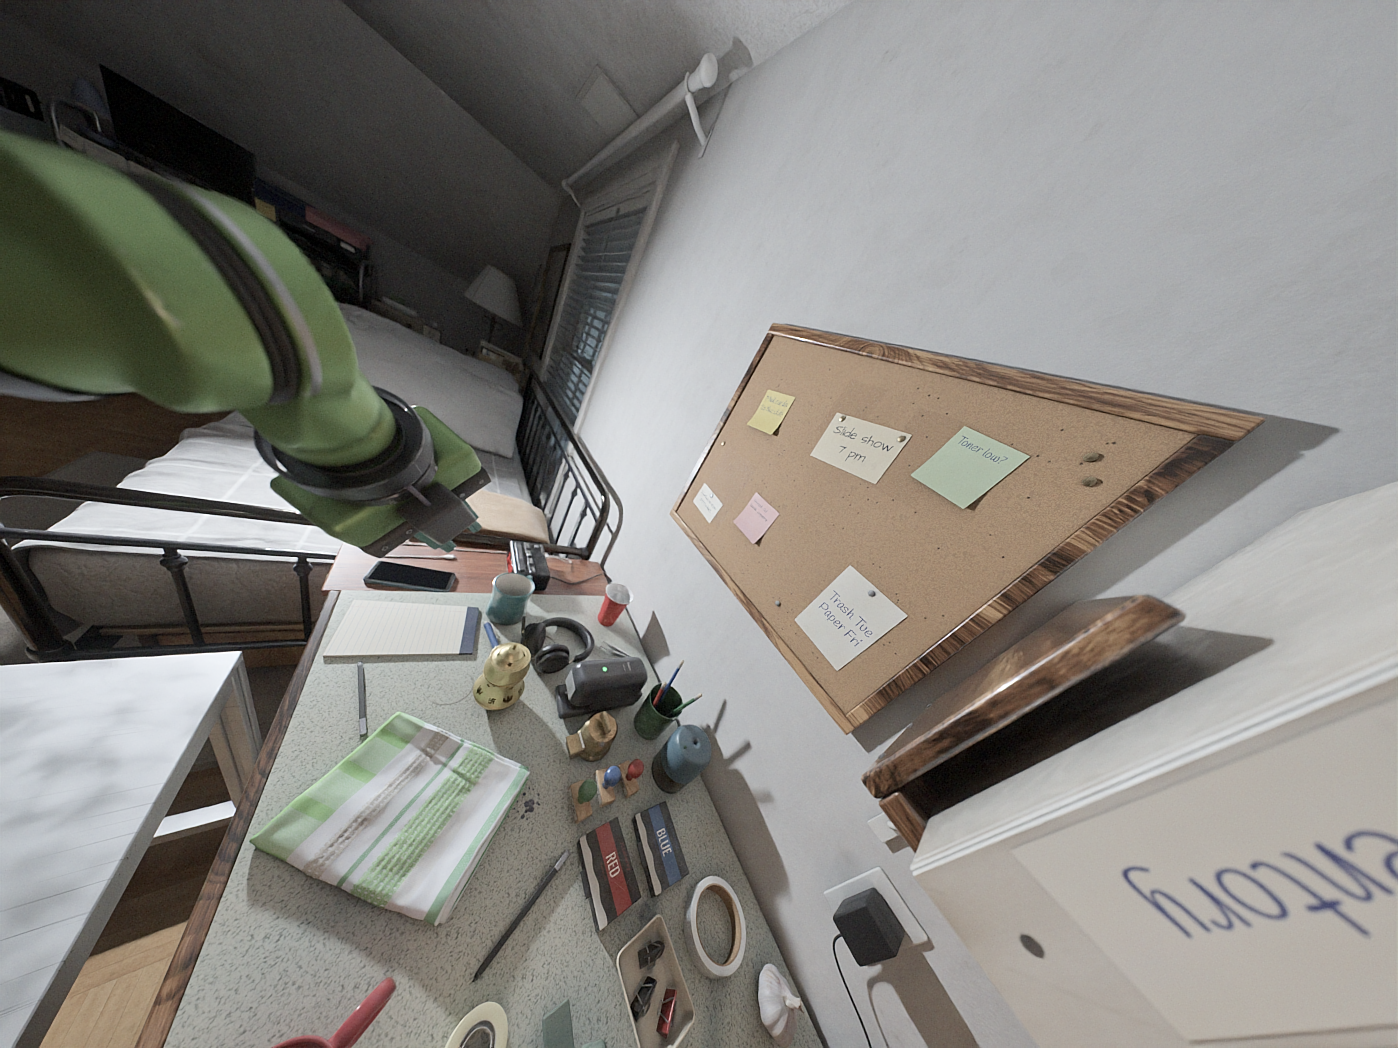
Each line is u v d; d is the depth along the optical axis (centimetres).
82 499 51.1
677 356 90.1
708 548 69.2
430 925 34.2
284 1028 26.7
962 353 39.5
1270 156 25.5
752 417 63.1
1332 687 9.0
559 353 217.1
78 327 8.6
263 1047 25.7
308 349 10.7
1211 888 9.9
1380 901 8.2
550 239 256.8
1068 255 33.4
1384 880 8.2
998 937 13.2
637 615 91.1
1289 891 9.0
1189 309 27.5
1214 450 24.9
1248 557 21.7
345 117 199.7
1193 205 27.9
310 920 31.0
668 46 85.3
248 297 9.3
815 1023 43.8
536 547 89.1
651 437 96.3
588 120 133.9
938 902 14.7
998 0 40.7
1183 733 11.3
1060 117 35.1
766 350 62.7
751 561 59.7
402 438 17.5
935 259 42.9
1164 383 28.1
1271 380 24.4
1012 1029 30.5
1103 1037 11.1
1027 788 14.9
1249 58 26.7
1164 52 30.1
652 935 41.6
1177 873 10.3
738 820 57.1
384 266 280.4
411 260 285.4
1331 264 23.2
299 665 46.3
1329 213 23.5
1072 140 34.2
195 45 175.2
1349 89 23.4
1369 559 12.8
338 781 38.1
